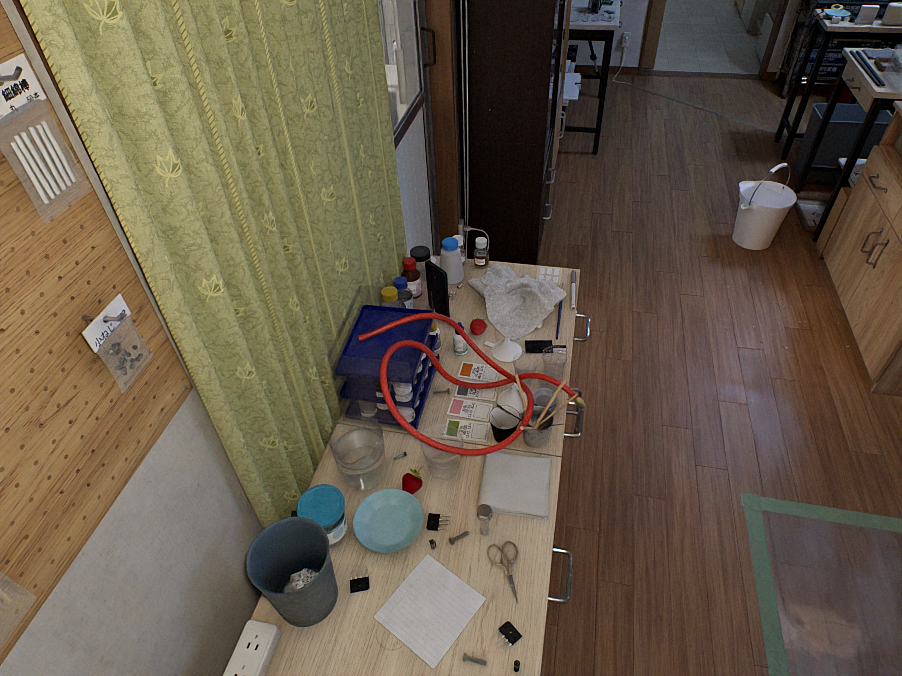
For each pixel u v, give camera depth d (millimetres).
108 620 723
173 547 835
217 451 917
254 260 853
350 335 1158
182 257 726
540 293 1432
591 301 2621
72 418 606
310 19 924
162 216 687
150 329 706
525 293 1421
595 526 1849
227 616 1008
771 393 2208
